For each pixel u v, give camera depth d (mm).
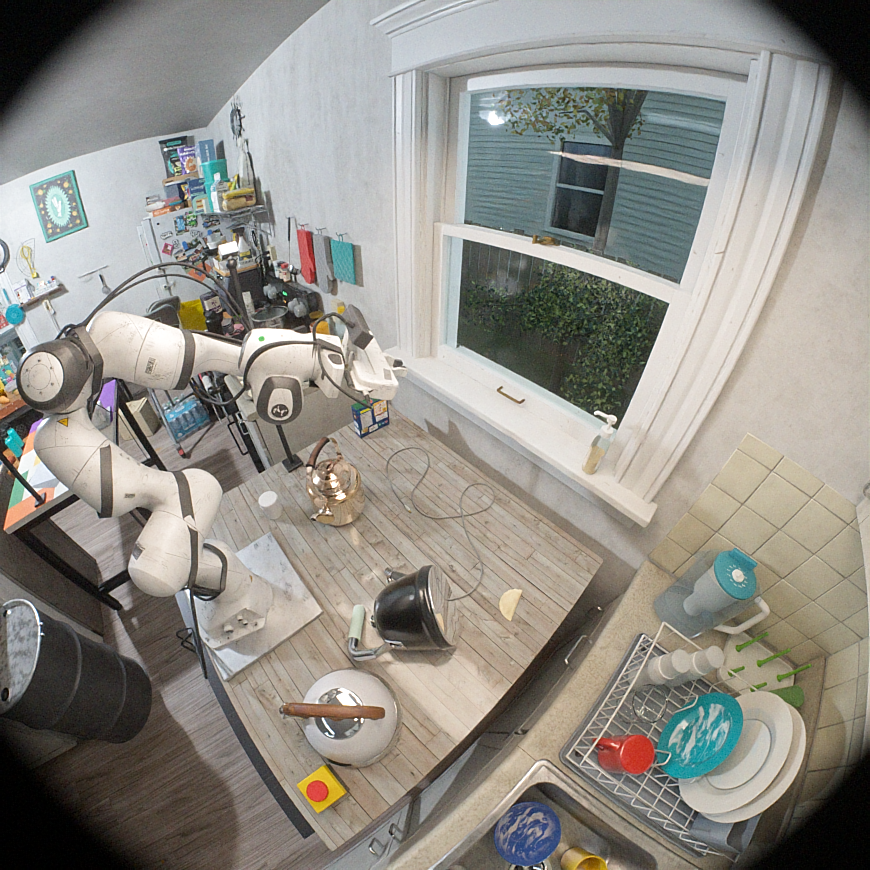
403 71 645
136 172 1894
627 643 659
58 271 1789
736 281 425
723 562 549
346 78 814
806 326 365
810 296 342
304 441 1557
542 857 379
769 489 510
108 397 1421
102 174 1680
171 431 2144
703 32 233
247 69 1112
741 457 543
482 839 449
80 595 1162
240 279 1909
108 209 1885
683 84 362
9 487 925
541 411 995
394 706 545
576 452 896
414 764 483
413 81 653
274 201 1626
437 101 719
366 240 1172
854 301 283
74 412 356
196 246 2168
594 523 956
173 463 2209
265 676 590
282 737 496
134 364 396
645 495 758
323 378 558
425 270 1039
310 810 391
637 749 400
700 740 384
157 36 538
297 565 814
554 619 725
